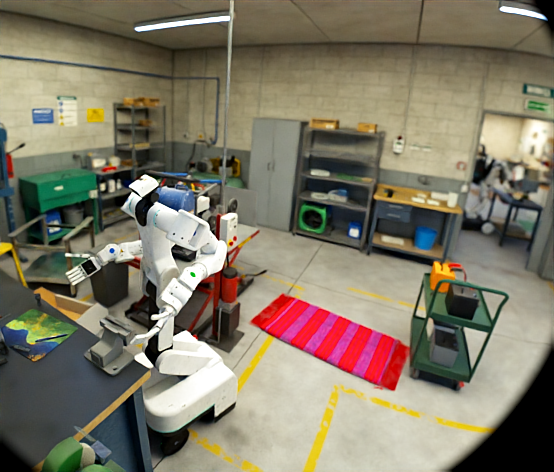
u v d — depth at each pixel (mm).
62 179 3769
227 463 1554
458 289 2019
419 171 4248
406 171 4334
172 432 1519
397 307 3108
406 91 4121
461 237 5142
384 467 1512
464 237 5147
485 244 4859
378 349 2466
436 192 4189
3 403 897
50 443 800
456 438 1632
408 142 4245
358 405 1961
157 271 1432
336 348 2474
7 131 3509
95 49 4379
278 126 4696
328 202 4486
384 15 2990
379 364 2297
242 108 5392
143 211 1369
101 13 3481
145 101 5096
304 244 4561
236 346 2492
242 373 2219
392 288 3474
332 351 2433
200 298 3113
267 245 4449
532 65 3286
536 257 3830
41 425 855
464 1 2286
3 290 1534
